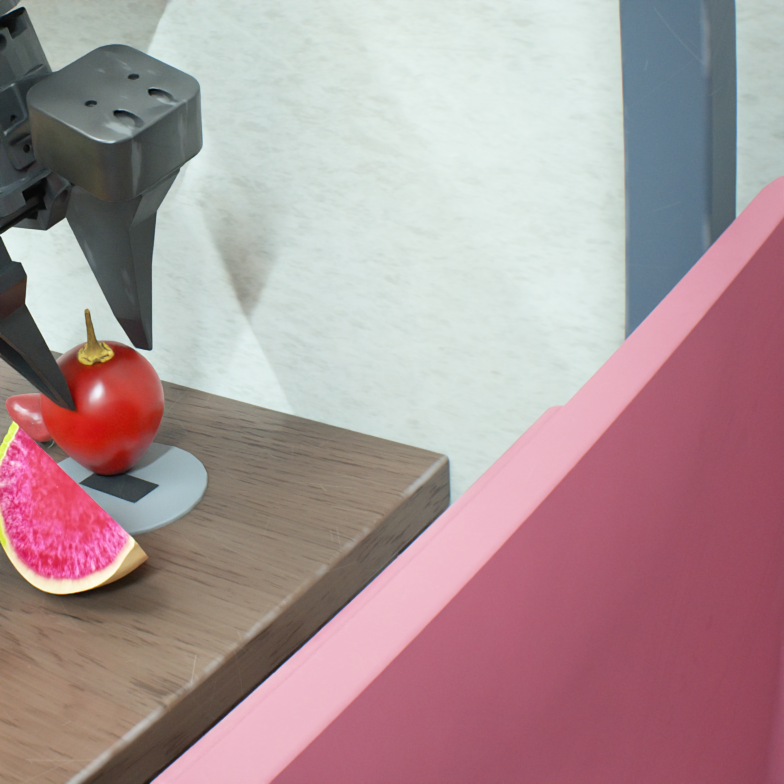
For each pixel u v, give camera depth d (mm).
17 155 505
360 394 599
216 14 578
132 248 558
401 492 549
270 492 566
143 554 498
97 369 566
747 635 363
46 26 652
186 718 459
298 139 572
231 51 580
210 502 567
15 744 443
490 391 549
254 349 634
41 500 524
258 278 617
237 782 187
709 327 301
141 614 502
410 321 565
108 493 581
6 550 535
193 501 566
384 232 559
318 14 542
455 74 508
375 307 576
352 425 609
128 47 480
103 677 470
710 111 385
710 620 332
